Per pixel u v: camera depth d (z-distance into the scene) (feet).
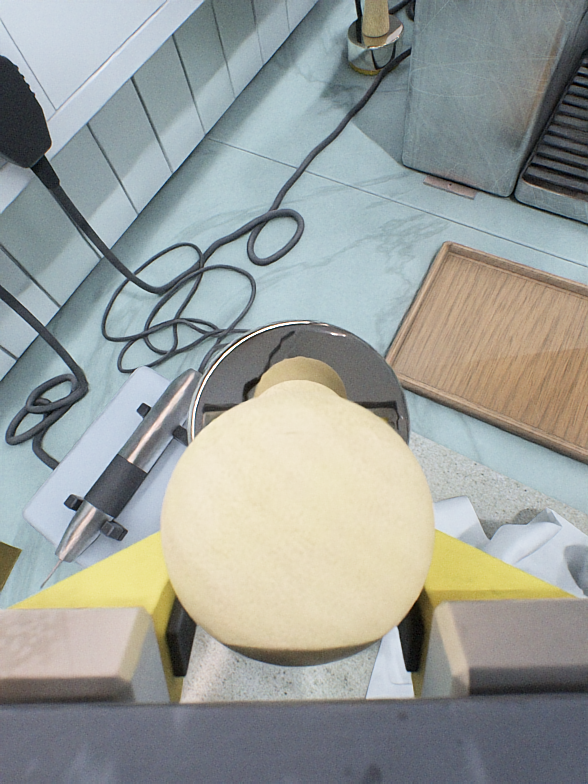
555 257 1.425
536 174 1.427
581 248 1.427
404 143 1.537
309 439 0.213
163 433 1.031
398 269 1.462
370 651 1.066
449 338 1.333
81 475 1.094
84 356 1.453
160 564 0.271
